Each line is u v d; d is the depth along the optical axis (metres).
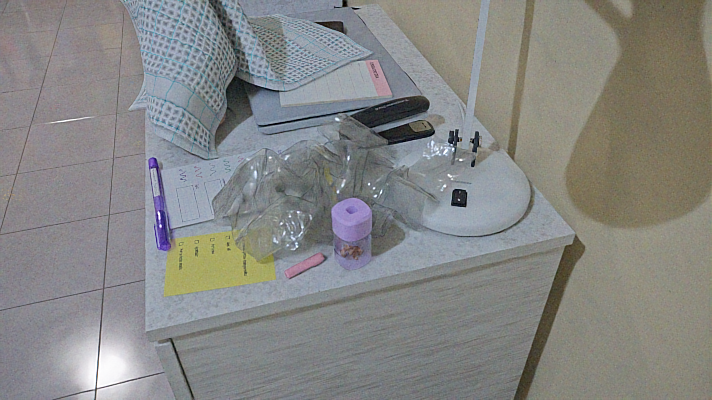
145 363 1.320
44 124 2.128
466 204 0.561
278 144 0.683
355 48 0.833
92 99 2.271
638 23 0.469
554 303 0.687
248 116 0.733
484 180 0.590
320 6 1.342
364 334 0.572
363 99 0.723
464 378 0.694
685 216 0.459
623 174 0.522
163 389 1.267
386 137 0.681
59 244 1.629
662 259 0.494
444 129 0.706
